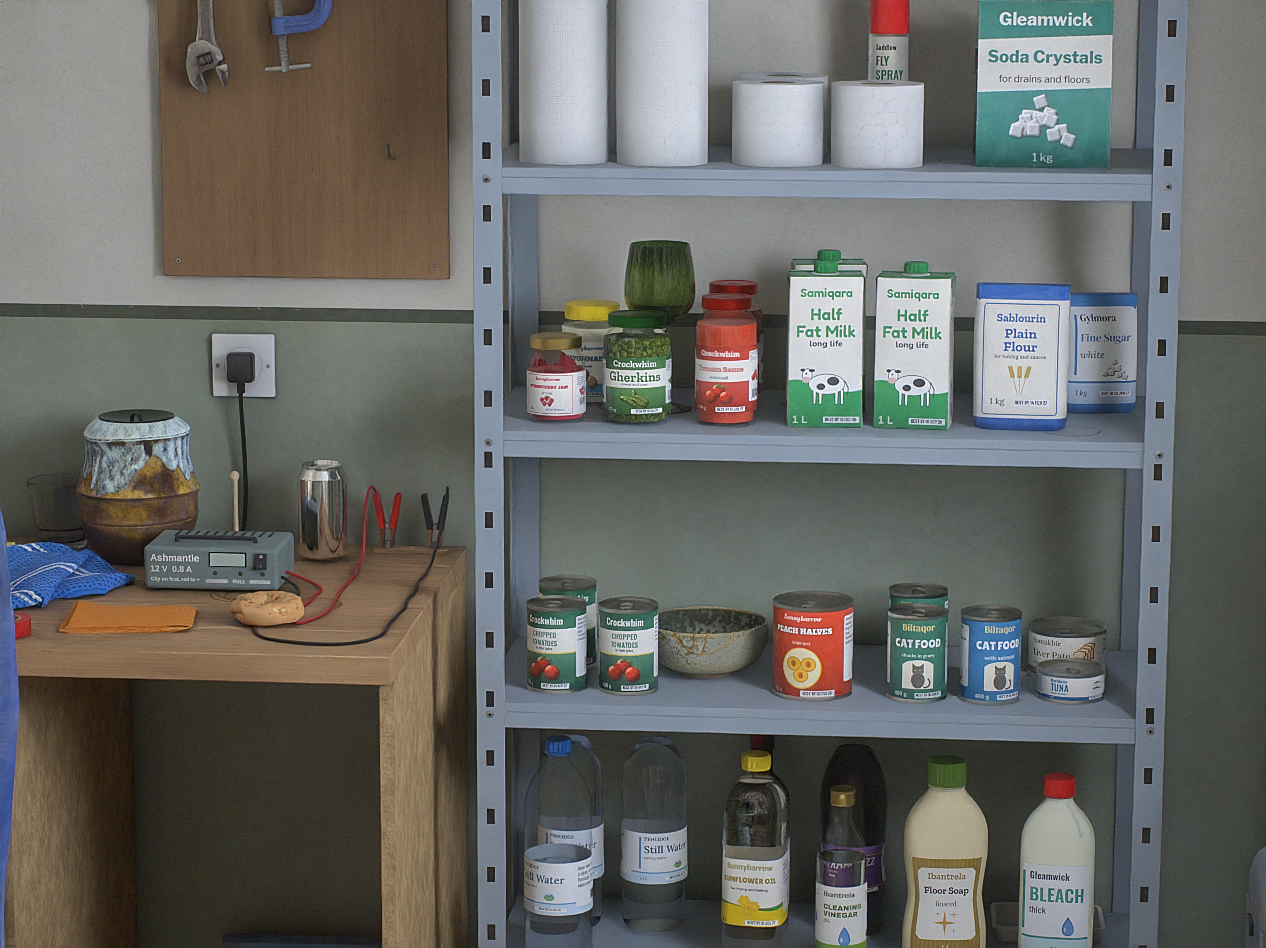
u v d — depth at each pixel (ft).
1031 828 13.357
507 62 13.756
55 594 13.222
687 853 14.448
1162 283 12.616
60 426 14.359
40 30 14.045
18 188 14.182
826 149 13.354
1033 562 14.062
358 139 13.949
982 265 13.851
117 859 14.332
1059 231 13.794
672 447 12.930
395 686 12.448
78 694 13.621
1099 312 13.373
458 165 13.983
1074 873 13.333
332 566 13.871
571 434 12.959
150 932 14.754
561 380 13.080
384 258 14.034
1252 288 13.761
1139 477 13.931
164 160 14.045
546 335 13.178
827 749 14.301
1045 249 13.813
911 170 12.688
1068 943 13.389
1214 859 14.229
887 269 13.892
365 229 14.018
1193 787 14.178
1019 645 13.182
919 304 12.940
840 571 14.149
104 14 14.006
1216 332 13.807
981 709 13.094
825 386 13.036
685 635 13.396
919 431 12.987
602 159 12.965
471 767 14.469
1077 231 13.787
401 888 12.683
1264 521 13.936
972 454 12.823
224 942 14.389
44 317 14.275
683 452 12.930
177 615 12.862
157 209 14.141
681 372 14.054
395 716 12.462
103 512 13.764
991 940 13.920
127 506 13.726
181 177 14.052
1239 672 14.066
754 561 14.177
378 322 14.139
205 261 14.110
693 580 14.218
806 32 13.740
